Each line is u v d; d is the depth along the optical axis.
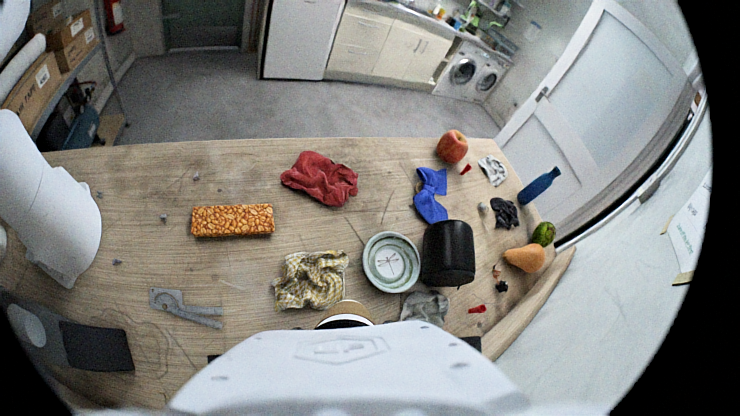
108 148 0.279
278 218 0.321
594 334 0.074
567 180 1.005
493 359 0.179
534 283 0.353
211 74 1.791
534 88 2.271
